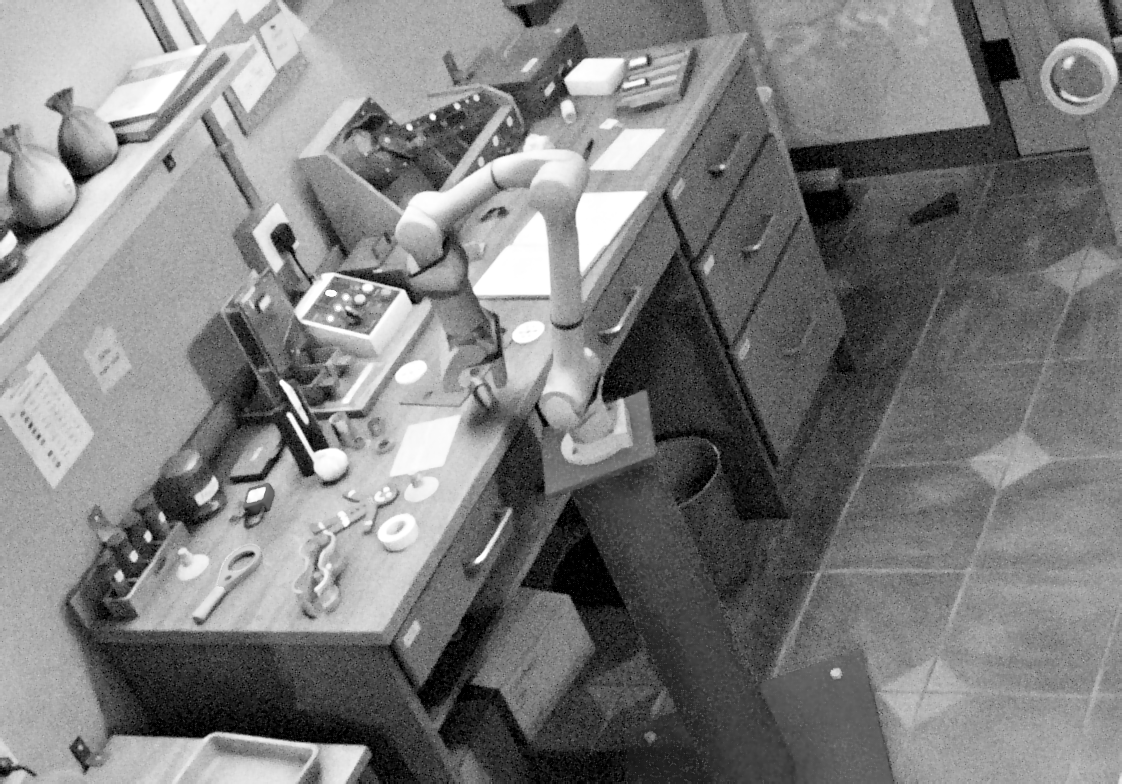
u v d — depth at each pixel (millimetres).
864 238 4790
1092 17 2094
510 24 4356
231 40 3612
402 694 3056
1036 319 4311
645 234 3659
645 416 3211
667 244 3722
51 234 3070
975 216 4693
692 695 3402
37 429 3214
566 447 3199
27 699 3174
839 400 4350
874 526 3999
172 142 3200
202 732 3331
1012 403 4129
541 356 3361
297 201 3757
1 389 3159
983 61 4668
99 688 3299
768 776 3509
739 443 4031
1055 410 4064
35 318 3223
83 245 3035
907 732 3558
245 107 3631
